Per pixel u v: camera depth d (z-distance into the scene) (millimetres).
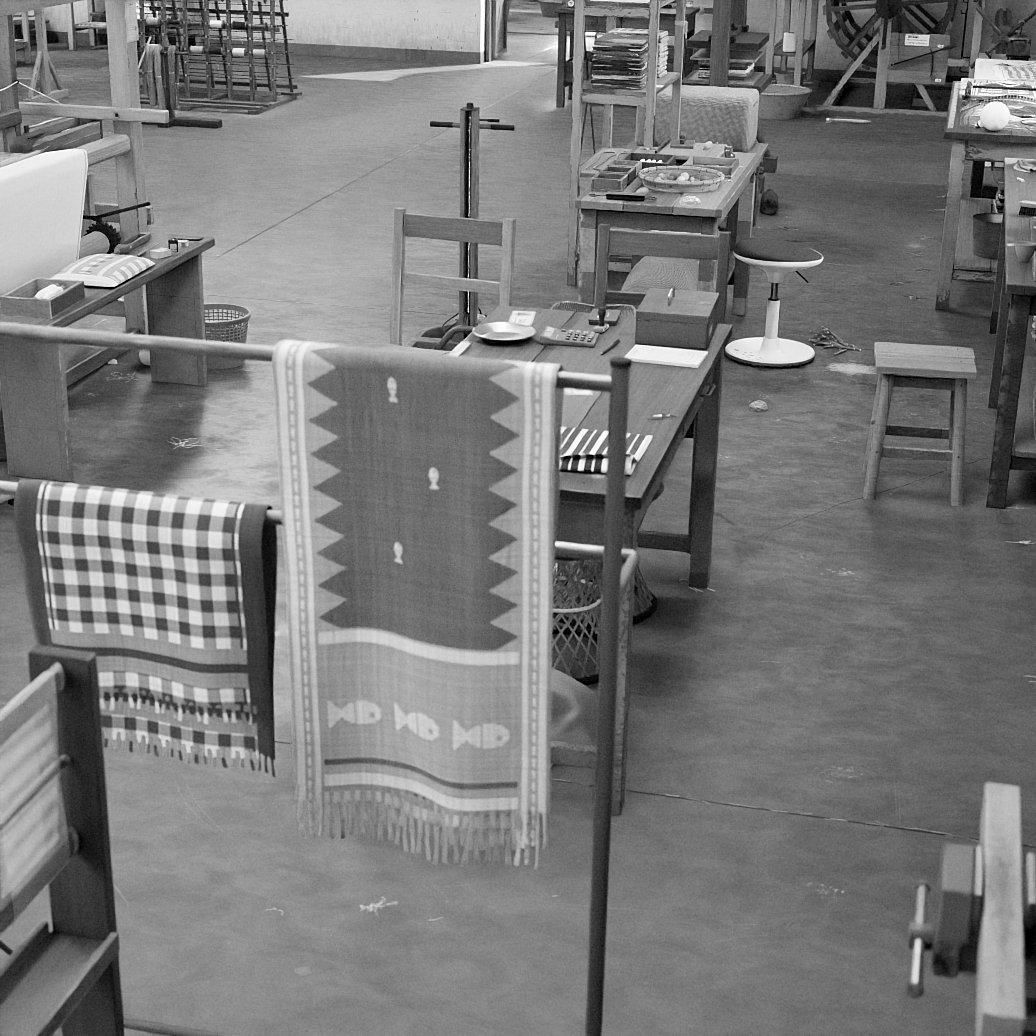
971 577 5253
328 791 2773
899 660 4725
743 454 6232
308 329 7630
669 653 4739
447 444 2459
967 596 5124
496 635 2541
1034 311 5551
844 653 4759
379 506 2528
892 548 5452
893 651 4775
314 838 3855
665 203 6747
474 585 2512
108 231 7111
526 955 3473
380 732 2669
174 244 6628
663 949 3500
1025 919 1904
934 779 4141
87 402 6641
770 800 4039
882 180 11032
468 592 2521
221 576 2822
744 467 6108
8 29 6796
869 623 4939
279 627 4845
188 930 3530
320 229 9453
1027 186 6978
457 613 2541
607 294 5573
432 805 2721
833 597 5100
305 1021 3272
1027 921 1887
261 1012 3294
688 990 3379
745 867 3779
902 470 6104
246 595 2825
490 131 12465
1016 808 2091
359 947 3488
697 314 4661
